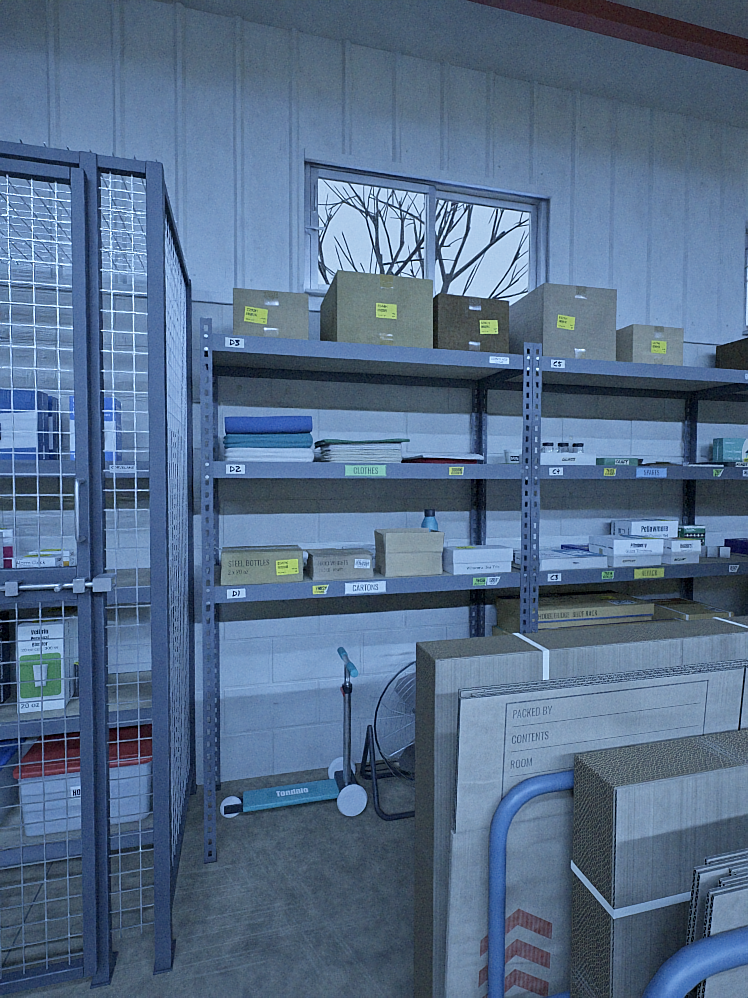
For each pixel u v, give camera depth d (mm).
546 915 815
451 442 2462
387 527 2398
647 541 2219
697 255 2784
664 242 2729
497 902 748
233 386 2206
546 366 2039
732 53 2173
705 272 2801
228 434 1871
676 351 2264
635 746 781
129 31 2066
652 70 2432
